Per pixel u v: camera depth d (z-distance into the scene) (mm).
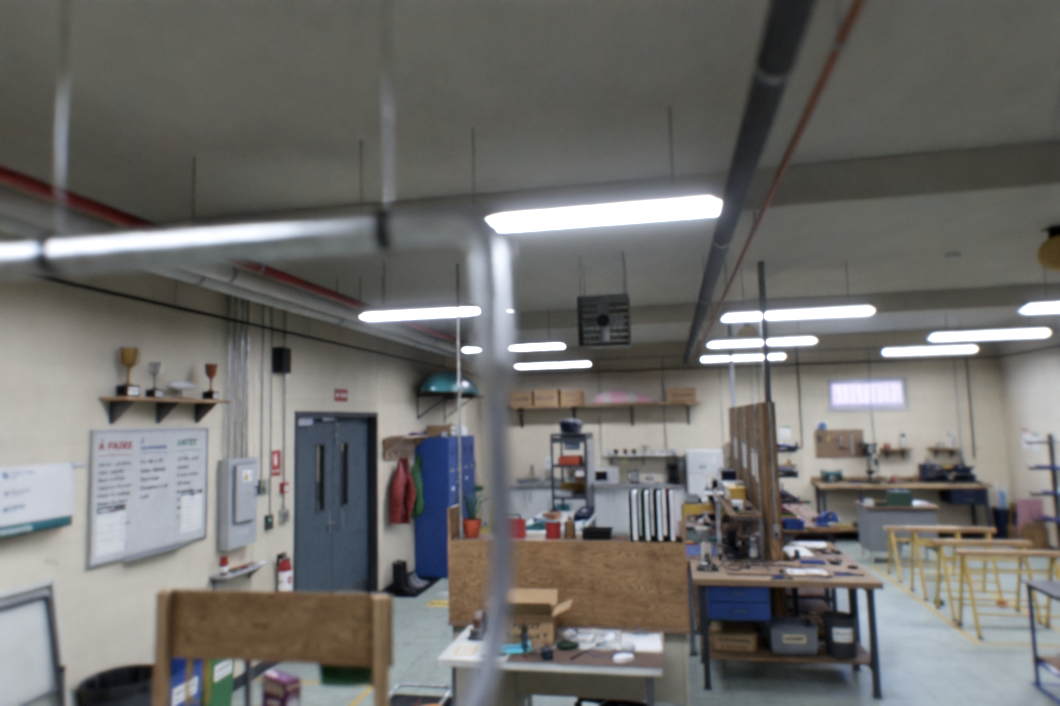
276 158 3431
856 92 2877
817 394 11525
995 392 11017
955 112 3096
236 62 2526
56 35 2335
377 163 3525
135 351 4268
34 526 3612
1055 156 3448
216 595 2416
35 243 1423
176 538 4749
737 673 5432
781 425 11594
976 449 11001
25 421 3695
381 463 8177
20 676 3513
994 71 2734
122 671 4146
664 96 2866
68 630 3906
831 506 11340
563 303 7869
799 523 5774
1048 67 2715
